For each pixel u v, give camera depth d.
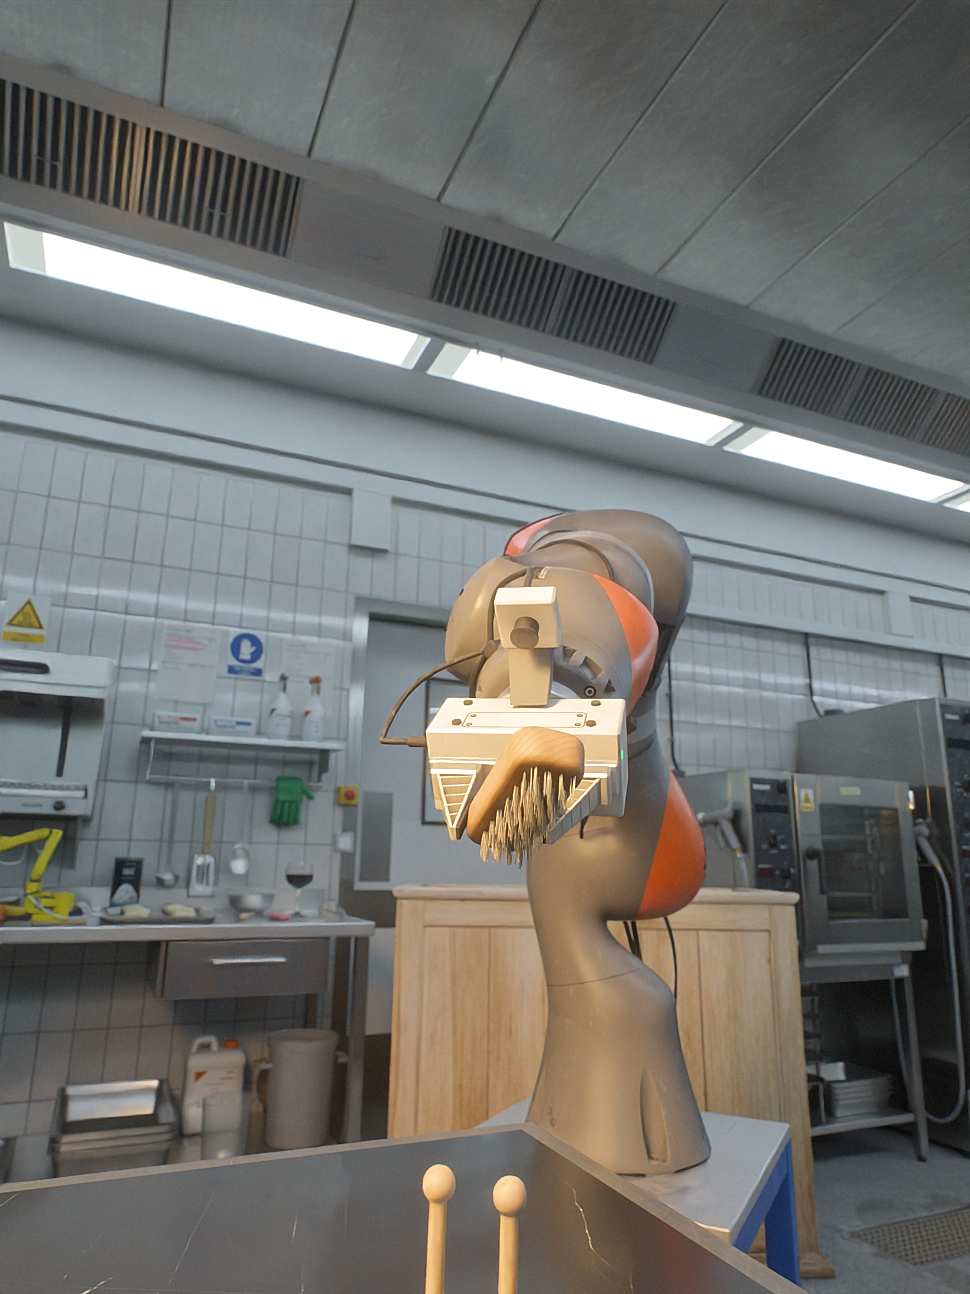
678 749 4.035
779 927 2.532
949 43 2.331
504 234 3.038
